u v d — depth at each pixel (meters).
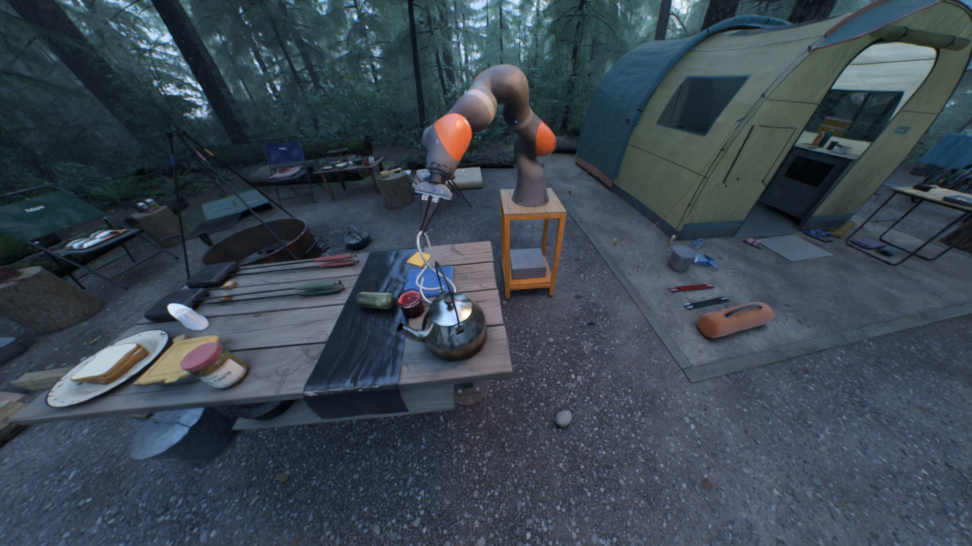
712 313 1.512
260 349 0.666
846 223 2.489
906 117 1.879
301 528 0.835
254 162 5.591
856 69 2.195
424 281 0.895
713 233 2.503
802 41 1.555
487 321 0.761
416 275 0.918
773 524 0.817
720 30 2.385
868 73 2.138
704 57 2.280
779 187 2.954
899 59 1.895
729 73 1.973
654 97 2.712
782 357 1.379
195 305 0.786
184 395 0.551
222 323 0.741
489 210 3.046
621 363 1.410
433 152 0.728
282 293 0.858
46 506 0.829
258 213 3.199
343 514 0.874
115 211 3.517
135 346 0.617
